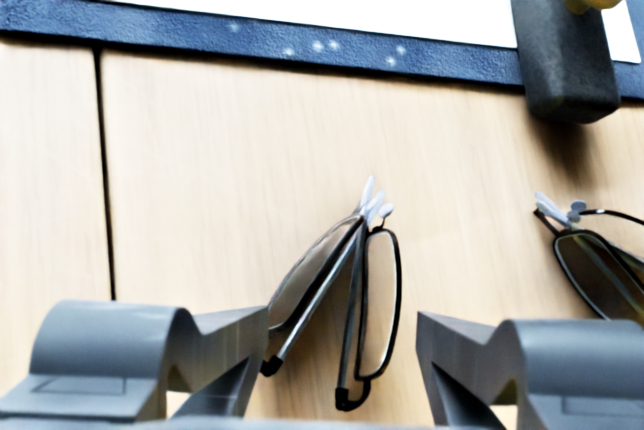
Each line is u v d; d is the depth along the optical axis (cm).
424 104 26.9
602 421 9.6
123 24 22.4
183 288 21.1
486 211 26.7
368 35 26.4
